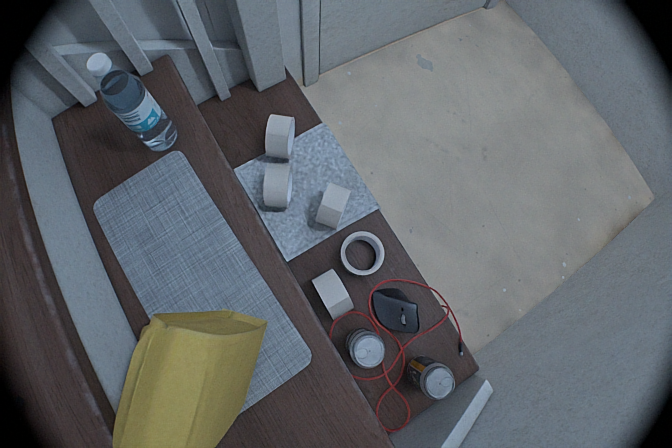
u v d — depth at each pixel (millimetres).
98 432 294
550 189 1001
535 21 1113
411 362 661
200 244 523
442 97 1042
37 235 349
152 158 550
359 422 484
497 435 506
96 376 329
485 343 883
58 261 396
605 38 912
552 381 547
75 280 413
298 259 714
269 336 500
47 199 435
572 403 460
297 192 742
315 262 715
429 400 670
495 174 996
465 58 1086
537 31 1130
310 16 753
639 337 484
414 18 1003
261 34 631
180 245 520
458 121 1027
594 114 1084
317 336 507
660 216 861
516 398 570
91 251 491
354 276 715
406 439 600
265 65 720
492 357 790
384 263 725
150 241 518
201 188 543
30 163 427
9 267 320
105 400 320
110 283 499
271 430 473
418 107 1027
